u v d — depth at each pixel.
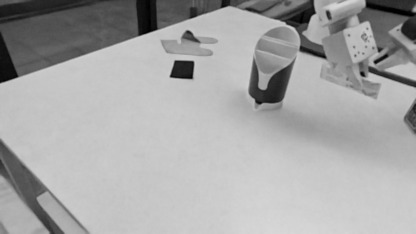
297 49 0.754
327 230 0.532
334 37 0.624
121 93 0.853
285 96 0.894
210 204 0.563
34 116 0.745
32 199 1.070
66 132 0.703
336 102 0.885
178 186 0.593
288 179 0.625
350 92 0.938
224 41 1.212
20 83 0.864
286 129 0.764
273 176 0.630
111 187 0.581
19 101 0.792
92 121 0.742
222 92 0.891
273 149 0.699
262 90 0.796
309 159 0.678
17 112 0.753
